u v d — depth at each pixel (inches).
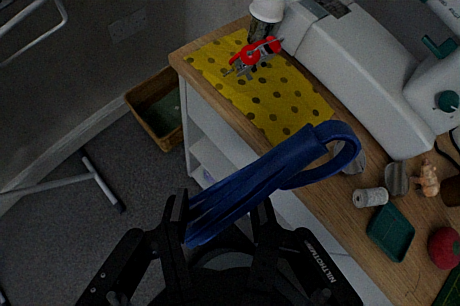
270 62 12.79
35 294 28.88
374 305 13.89
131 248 4.51
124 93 37.32
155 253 5.01
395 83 10.33
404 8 12.10
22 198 33.22
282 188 8.16
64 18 8.89
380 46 11.11
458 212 12.27
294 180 7.49
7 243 30.27
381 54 10.87
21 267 29.69
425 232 11.31
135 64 33.89
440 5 6.19
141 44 31.32
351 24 11.22
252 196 5.73
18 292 28.18
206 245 36.82
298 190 10.90
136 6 25.02
